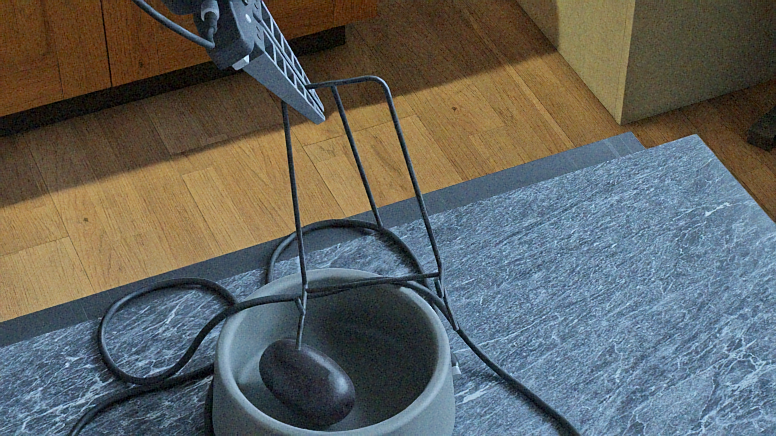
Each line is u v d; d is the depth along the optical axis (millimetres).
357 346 1408
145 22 2651
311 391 1318
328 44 2911
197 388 1399
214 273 1496
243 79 2861
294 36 2790
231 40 1086
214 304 1465
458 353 1427
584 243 1519
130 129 2770
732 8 2715
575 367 1417
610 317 1456
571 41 2857
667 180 1577
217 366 1321
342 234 1530
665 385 1403
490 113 2802
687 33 2709
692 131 2772
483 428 1371
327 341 1412
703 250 1513
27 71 2619
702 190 1568
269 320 1393
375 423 1351
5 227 2610
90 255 2569
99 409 1378
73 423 1373
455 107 2812
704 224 1537
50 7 2563
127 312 1459
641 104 2770
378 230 1524
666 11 2658
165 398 1392
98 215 2629
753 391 1399
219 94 2833
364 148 2740
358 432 1275
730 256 1508
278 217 2628
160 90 2826
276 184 2680
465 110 2807
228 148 2739
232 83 2853
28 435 1364
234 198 2657
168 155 2727
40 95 2657
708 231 1530
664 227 1534
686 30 2704
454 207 1555
